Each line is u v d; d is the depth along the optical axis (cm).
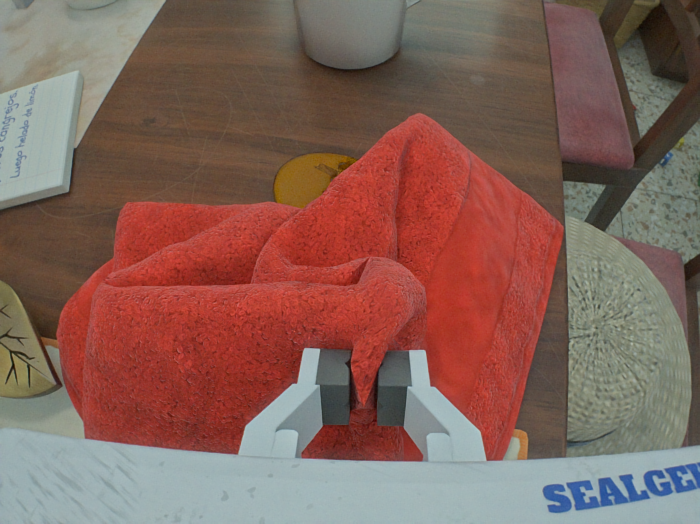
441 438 10.8
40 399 21.0
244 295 14.4
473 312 19.4
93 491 8.6
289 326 14.0
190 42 32.2
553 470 9.1
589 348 38.5
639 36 145.9
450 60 30.9
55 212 26.0
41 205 26.2
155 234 20.8
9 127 27.8
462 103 29.1
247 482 9.0
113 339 14.5
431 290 19.3
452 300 19.2
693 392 51.6
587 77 70.1
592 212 82.8
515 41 31.9
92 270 24.2
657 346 38.0
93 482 8.8
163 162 27.3
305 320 14.0
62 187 25.9
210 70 30.8
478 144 27.6
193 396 14.6
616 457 9.2
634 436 44.4
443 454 10.4
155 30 33.1
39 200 26.4
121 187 26.6
